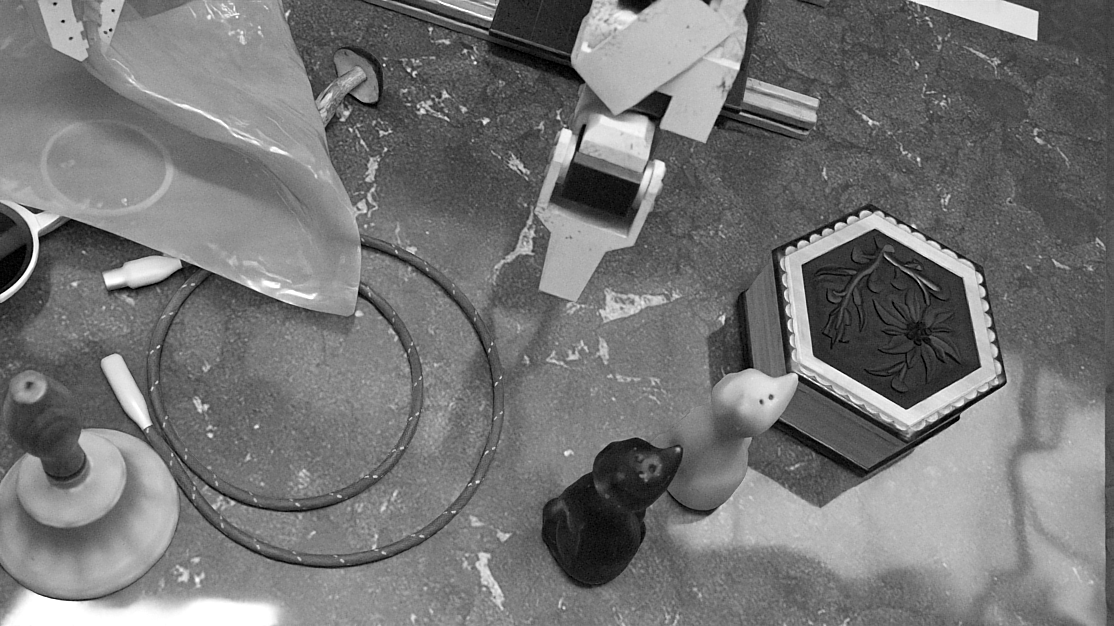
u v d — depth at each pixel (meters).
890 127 0.783
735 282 0.706
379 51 0.728
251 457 0.602
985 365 0.642
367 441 0.618
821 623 0.624
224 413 0.609
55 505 0.518
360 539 0.595
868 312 0.645
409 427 0.620
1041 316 0.740
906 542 0.654
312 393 0.623
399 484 0.611
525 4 0.732
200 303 0.633
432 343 0.649
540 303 0.674
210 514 0.580
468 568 0.599
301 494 0.599
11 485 0.561
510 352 0.657
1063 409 0.713
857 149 0.769
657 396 0.663
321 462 0.608
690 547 0.628
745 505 0.645
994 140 0.795
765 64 0.785
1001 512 0.674
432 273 0.662
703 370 0.676
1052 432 0.704
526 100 0.734
